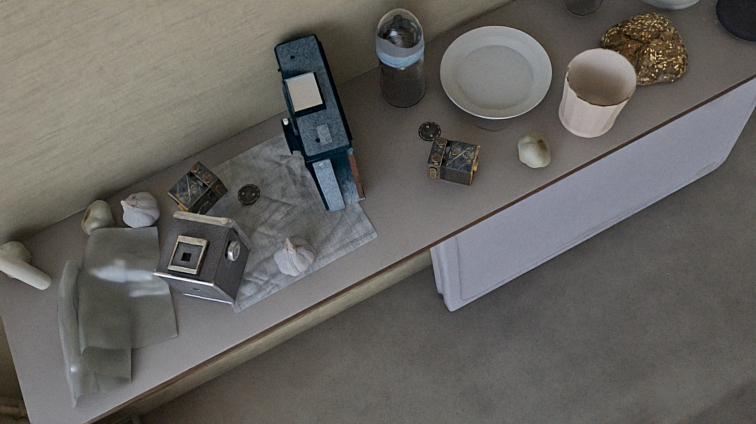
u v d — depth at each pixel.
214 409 1.691
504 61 0.899
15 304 0.830
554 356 1.665
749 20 0.878
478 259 1.518
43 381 0.787
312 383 1.695
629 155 1.450
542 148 0.812
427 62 0.916
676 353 1.639
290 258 0.776
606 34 0.883
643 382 1.619
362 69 0.914
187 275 0.729
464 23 0.936
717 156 1.726
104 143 0.786
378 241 0.818
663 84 0.868
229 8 0.698
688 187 1.810
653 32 0.851
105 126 0.761
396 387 1.671
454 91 0.876
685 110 0.851
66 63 0.655
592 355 1.657
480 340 1.698
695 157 1.654
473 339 1.701
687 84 0.865
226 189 0.858
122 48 0.674
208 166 0.883
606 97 0.856
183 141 0.858
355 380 1.688
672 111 0.851
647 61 0.851
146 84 0.736
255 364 1.728
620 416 1.593
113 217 0.866
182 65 0.738
